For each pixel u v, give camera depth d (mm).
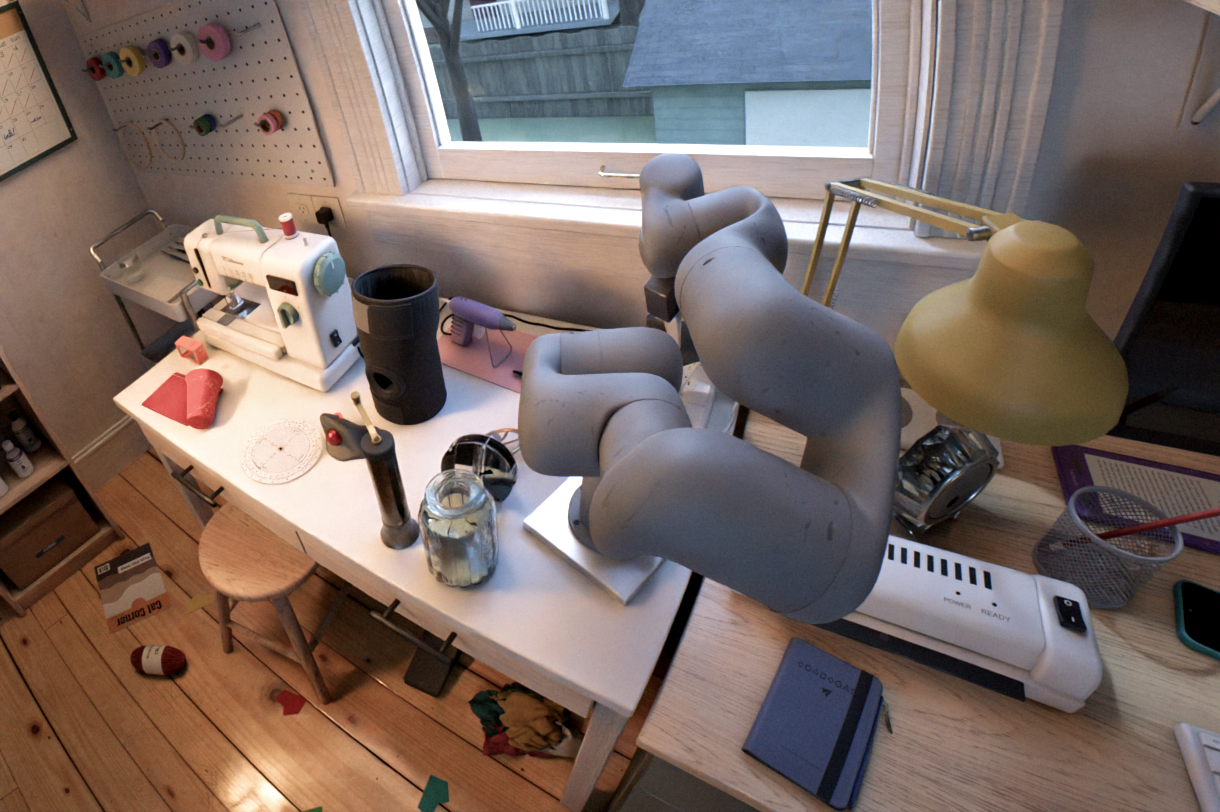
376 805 761
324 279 974
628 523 239
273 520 900
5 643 1454
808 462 227
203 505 1398
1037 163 279
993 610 198
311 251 1001
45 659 1369
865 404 196
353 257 1369
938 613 228
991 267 180
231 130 1479
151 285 1672
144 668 1217
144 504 1861
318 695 1017
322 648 1159
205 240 1216
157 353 1908
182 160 1734
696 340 301
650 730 336
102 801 930
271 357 1123
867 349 205
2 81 1784
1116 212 222
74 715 1174
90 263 1987
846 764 210
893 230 430
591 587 501
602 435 382
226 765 950
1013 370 159
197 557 1575
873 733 215
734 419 571
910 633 243
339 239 1380
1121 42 195
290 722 1005
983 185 325
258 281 1096
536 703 783
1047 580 182
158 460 2048
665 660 744
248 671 1169
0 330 1811
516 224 907
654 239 471
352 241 1346
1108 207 227
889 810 170
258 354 1166
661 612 427
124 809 902
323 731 957
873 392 194
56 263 1917
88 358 1993
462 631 576
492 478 662
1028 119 272
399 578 642
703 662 362
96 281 2002
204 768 957
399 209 1116
